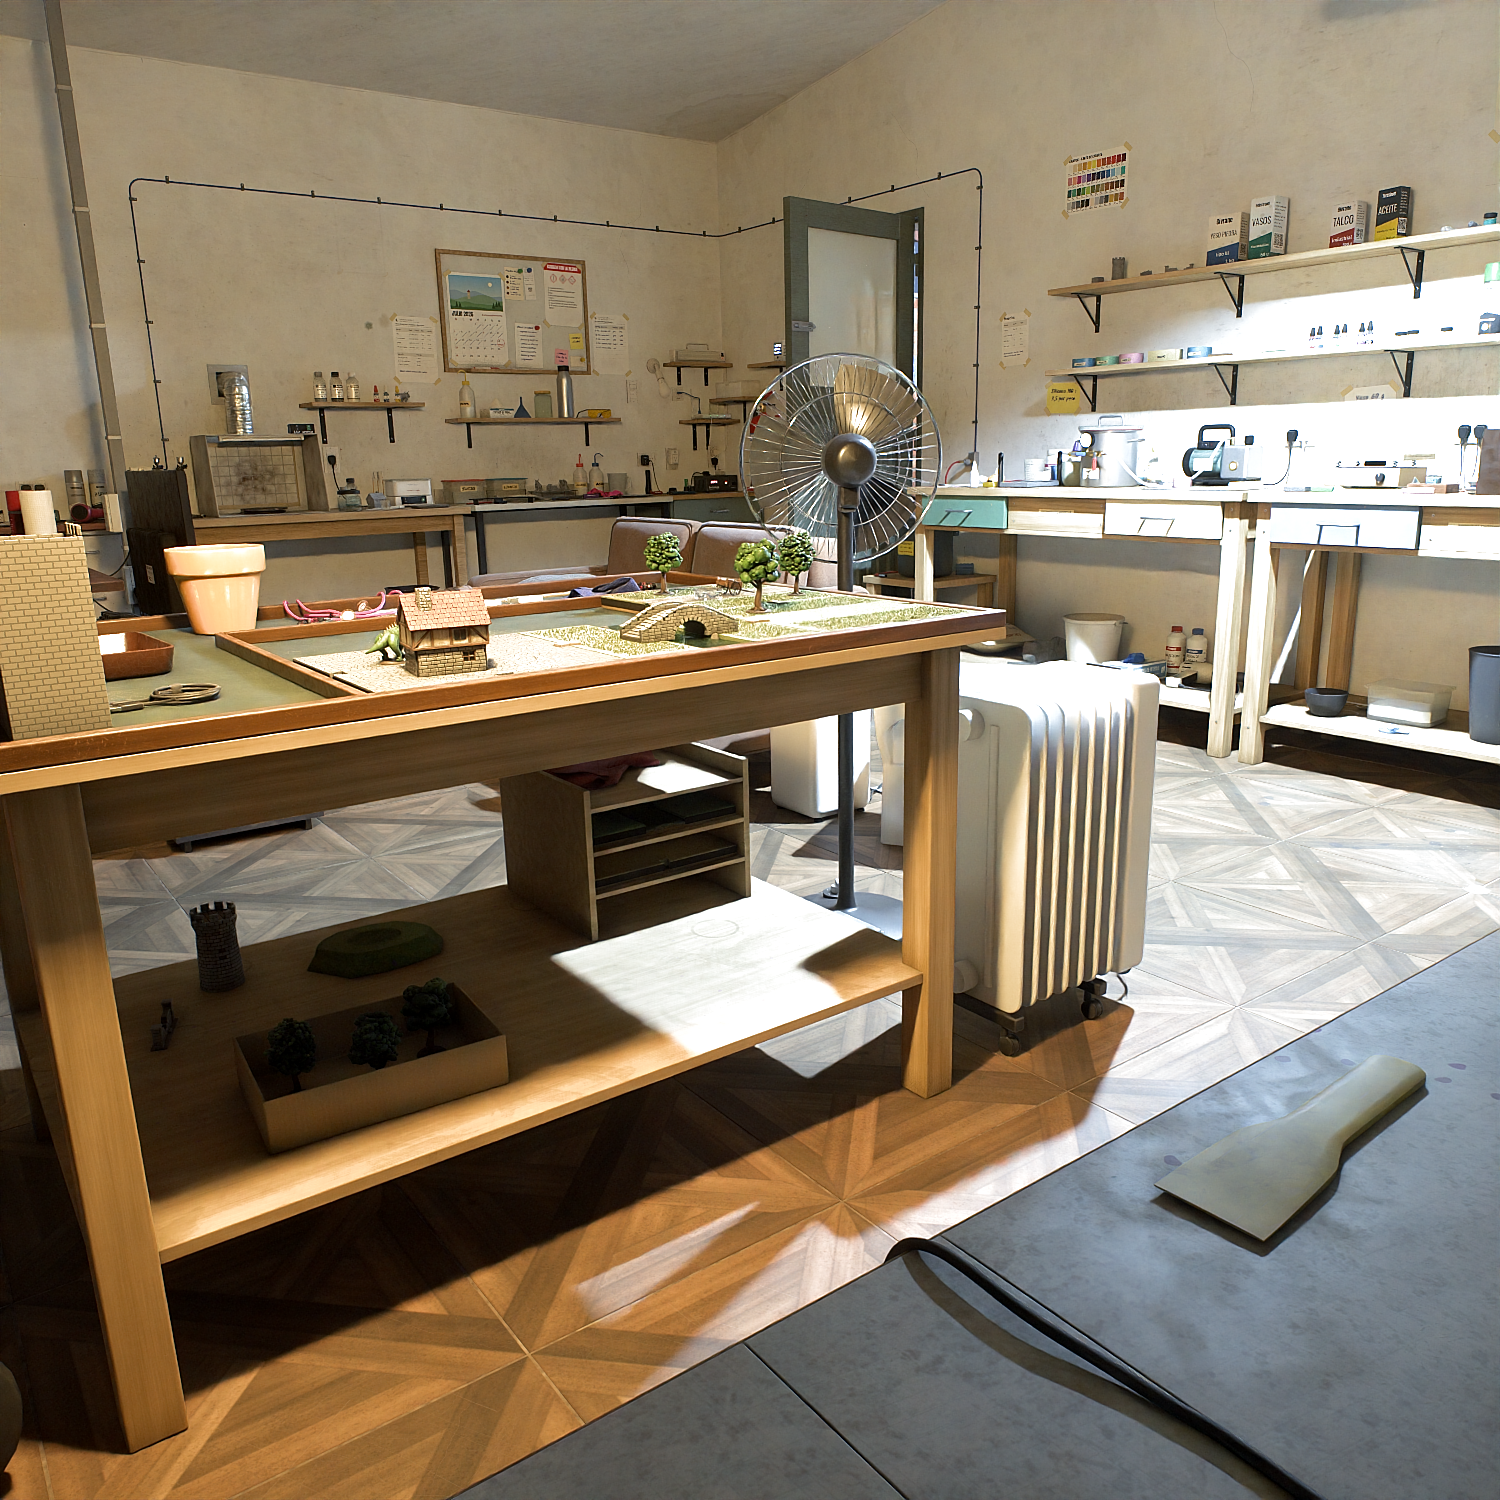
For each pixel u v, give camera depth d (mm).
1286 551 4274
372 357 5625
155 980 1911
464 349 5863
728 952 1972
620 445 6480
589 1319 1453
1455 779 3666
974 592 5513
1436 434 3806
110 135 4847
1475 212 3611
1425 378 3804
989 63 4954
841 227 5120
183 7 4515
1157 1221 399
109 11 4488
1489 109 3535
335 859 3157
